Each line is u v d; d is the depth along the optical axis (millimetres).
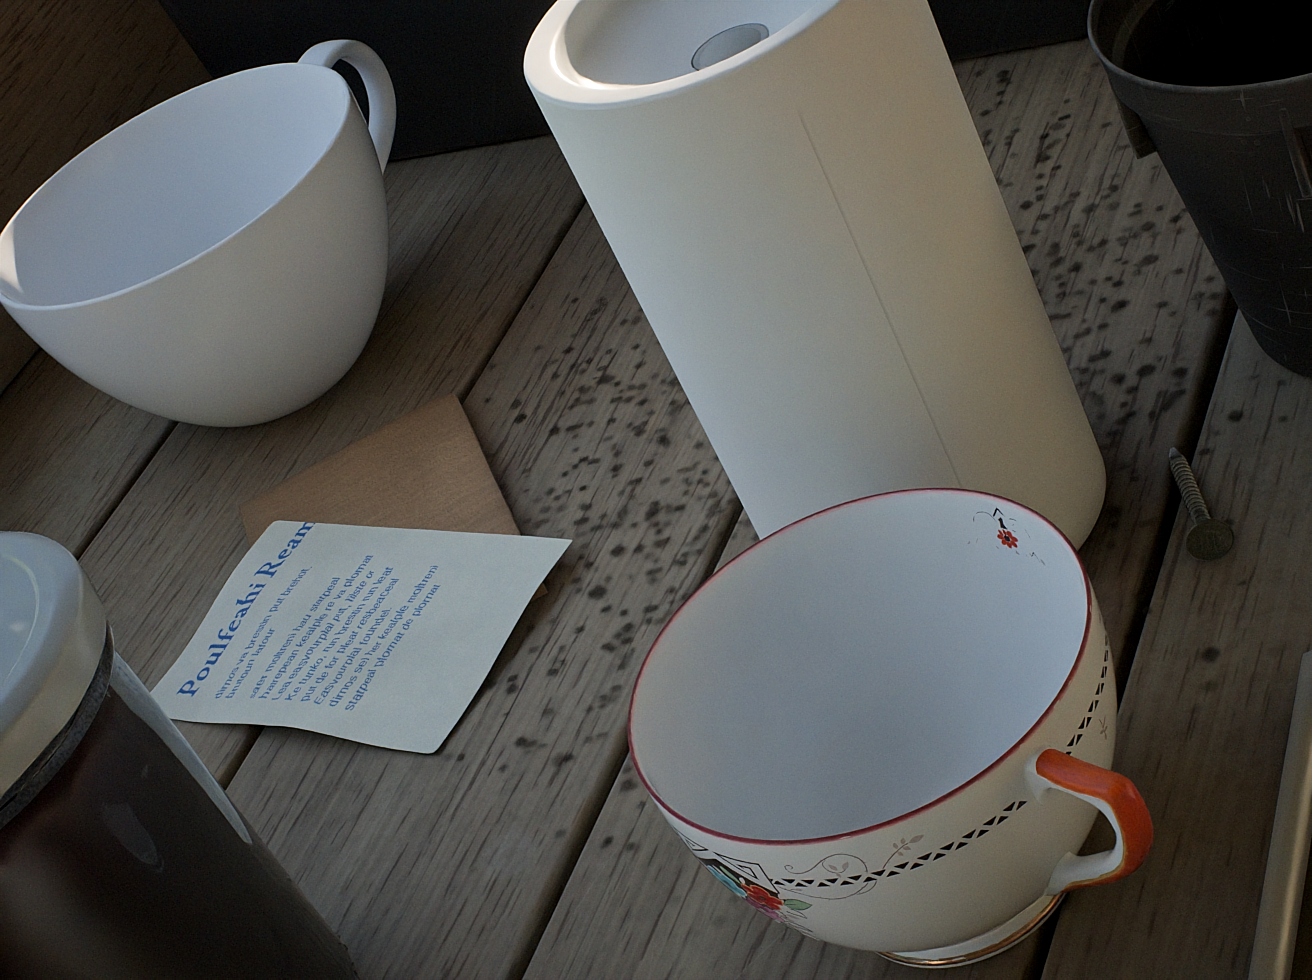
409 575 583
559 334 653
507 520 584
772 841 378
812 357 448
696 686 438
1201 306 542
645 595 545
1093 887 423
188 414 660
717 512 558
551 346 650
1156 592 476
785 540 441
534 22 717
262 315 630
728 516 558
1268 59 523
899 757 451
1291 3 518
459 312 687
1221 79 520
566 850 490
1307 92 438
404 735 540
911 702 452
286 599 598
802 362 449
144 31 838
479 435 630
